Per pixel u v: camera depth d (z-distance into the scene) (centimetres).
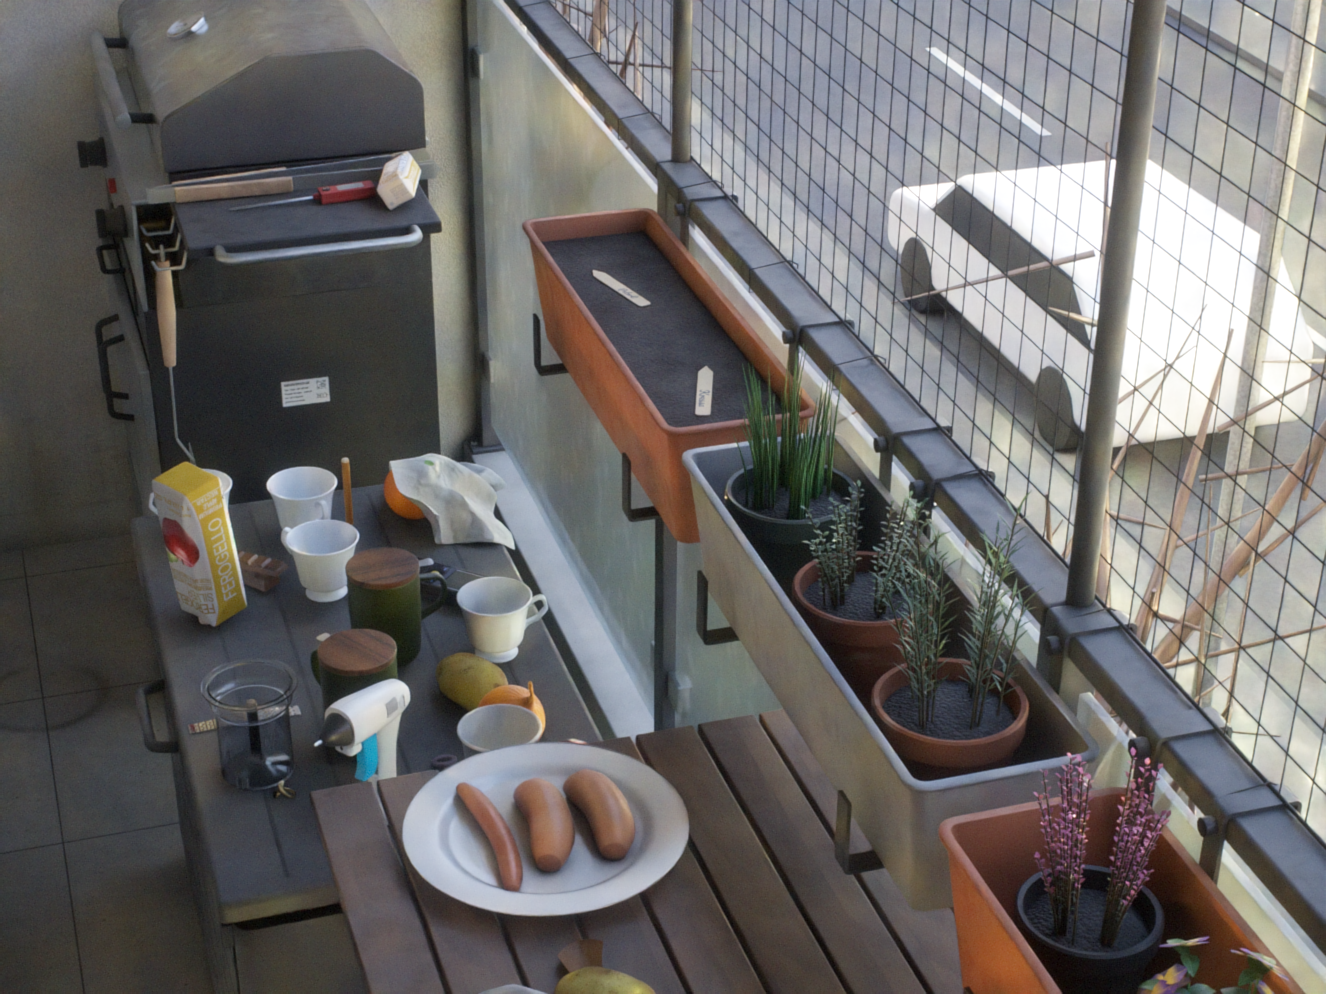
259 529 298.8
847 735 192.2
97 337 356.9
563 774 221.5
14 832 333.5
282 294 328.2
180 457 335.8
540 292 278.7
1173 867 170.4
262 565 285.2
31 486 399.7
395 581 262.0
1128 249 174.4
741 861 211.5
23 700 363.5
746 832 215.4
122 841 332.1
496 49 387.0
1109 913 163.6
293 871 236.5
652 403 234.3
